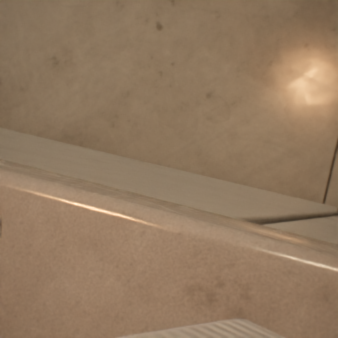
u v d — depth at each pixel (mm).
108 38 1159
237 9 1088
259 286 197
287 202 752
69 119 1178
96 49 1166
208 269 202
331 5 1040
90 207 215
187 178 790
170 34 1123
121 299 210
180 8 1119
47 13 1199
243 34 1083
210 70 1099
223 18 1095
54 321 217
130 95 1143
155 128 1126
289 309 194
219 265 201
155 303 207
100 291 213
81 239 215
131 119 1141
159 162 1122
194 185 687
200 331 56
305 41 1051
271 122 1064
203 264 202
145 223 209
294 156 1051
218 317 200
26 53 1210
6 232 224
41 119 1196
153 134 1127
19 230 223
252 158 1072
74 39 1180
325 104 1038
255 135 1072
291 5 1060
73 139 1174
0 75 1226
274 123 1063
